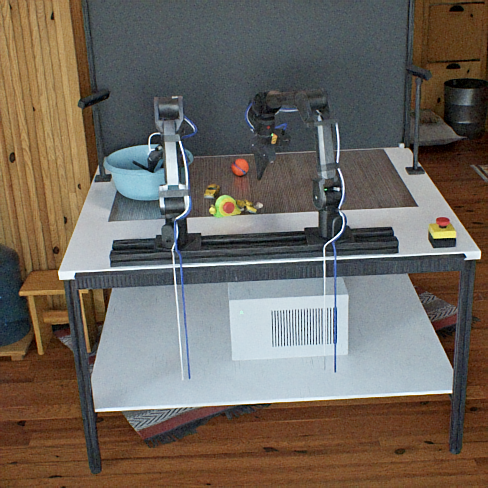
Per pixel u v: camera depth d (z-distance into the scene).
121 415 3.181
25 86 3.420
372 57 3.401
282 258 2.592
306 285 3.049
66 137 3.507
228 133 3.502
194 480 2.830
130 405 2.830
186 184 2.548
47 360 3.558
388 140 3.540
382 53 3.397
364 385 2.888
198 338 3.215
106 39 3.334
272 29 3.343
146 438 3.040
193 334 3.244
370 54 3.396
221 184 3.217
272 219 2.885
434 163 5.659
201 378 2.964
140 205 3.047
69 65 3.385
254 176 3.285
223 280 2.567
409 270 2.581
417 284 4.067
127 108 3.445
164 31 3.330
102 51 3.351
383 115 3.497
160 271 2.553
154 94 3.427
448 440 2.974
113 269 2.572
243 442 3.006
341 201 2.565
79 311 2.635
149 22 3.314
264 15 3.321
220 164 3.431
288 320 3.007
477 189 5.191
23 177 3.571
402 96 3.469
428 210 2.908
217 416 3.149
